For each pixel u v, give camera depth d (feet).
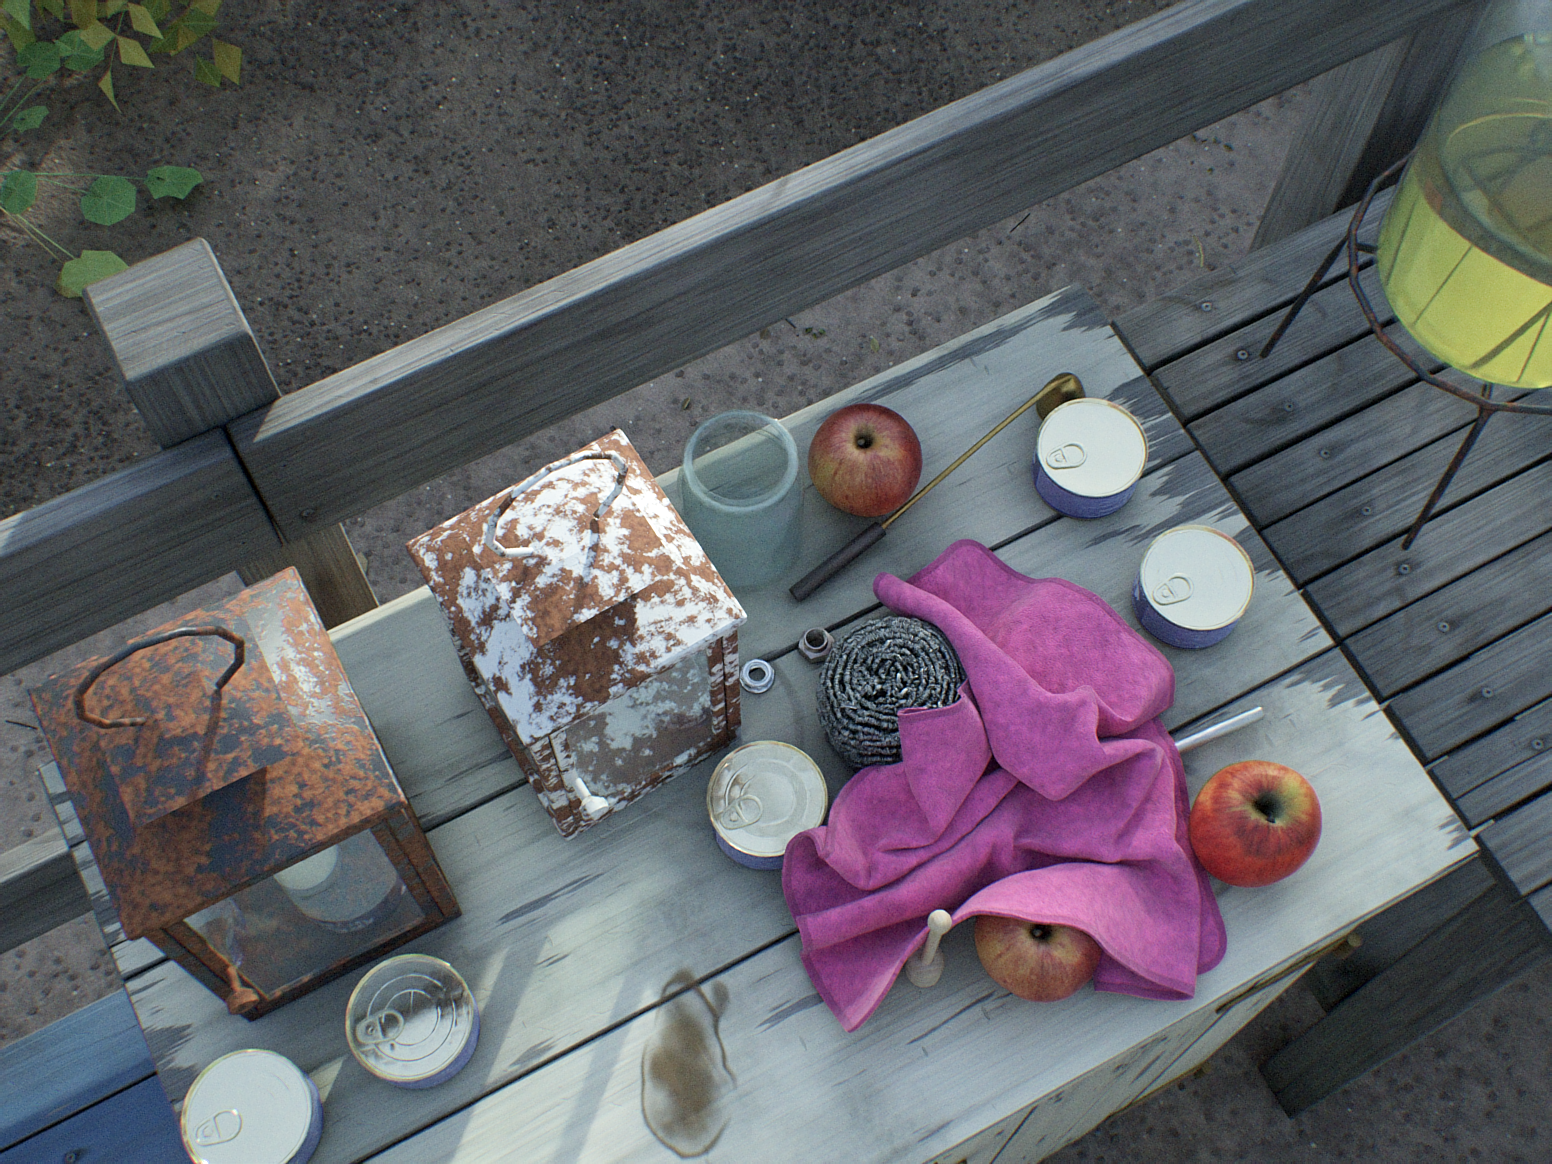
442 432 3.675
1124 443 3.877
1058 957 3.346
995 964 3.386
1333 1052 5.607
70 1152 4.741
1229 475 4.312
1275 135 7.855
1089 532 3.920
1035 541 3.912
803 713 3.757
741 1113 3.442
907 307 7.514
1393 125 4.821
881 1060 3.481
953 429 4.017
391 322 7.487
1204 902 3.595
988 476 3.972
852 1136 3.426
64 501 3.355
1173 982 3.468
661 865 3.630
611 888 3.611
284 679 2.943
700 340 3.866
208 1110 3.332
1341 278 4.520
